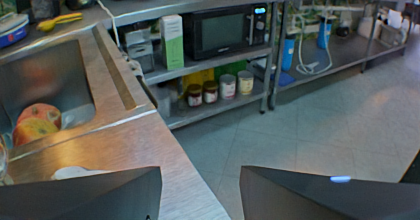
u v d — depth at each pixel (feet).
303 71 6.471
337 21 8.770
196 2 3.710
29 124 2.147
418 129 5.514
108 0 4.130
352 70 7.946
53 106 2.821
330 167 4.761
